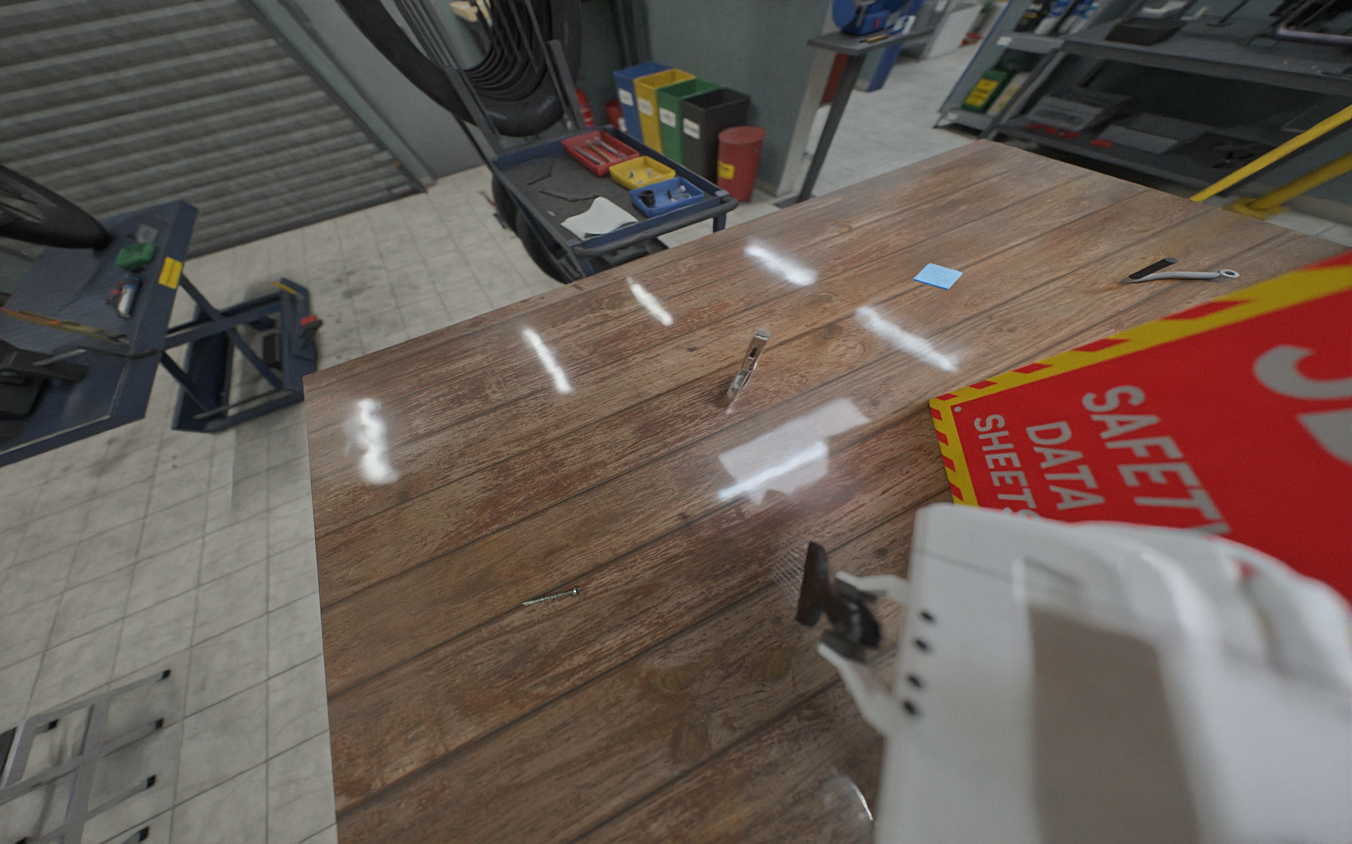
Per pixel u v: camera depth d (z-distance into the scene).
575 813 0.223
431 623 0.289
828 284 0.467
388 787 0.237
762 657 0.258
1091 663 0.050
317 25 1.725
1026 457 0.242
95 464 1.408
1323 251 0.422
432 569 0.312
